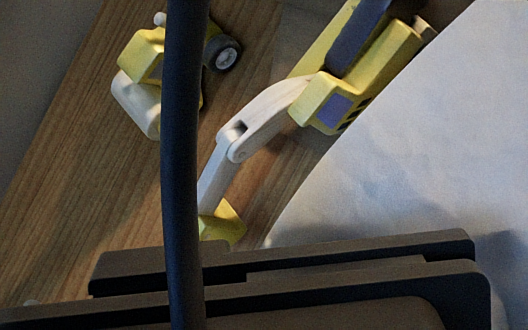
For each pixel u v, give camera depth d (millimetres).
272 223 355
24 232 424
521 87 248
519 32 247
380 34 304
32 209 425
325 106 296
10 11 415
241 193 366
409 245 184
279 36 369
